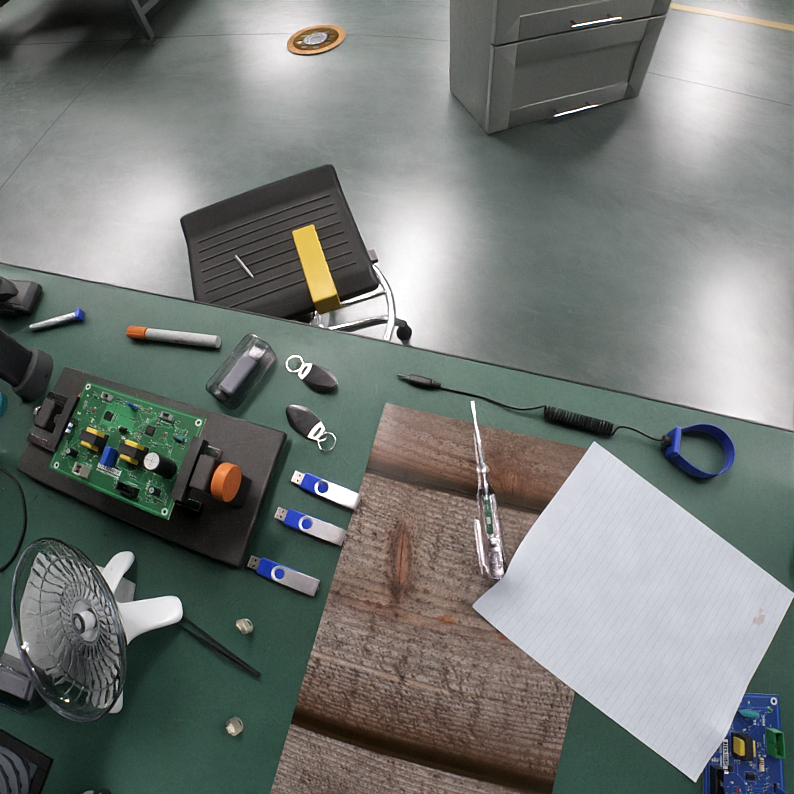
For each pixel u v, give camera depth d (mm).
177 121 1962
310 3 2348
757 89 1861
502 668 410
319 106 1907
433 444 505
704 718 368
